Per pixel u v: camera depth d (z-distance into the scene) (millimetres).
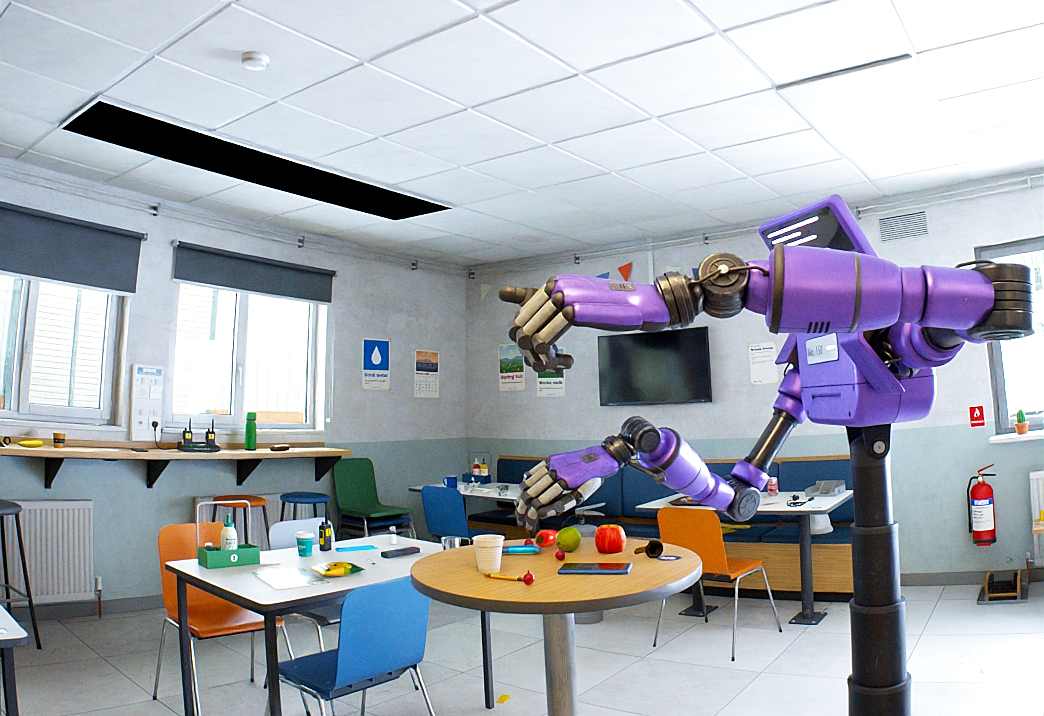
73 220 3764
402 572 2535
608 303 1073
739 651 3351
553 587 1323
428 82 2924
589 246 6157
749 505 2018
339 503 4929
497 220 5181
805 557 3877
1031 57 2849
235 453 4108
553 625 1457
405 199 4511
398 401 5804
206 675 2744
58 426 3441
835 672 2922
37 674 2330
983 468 4073
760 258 5367
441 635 3707
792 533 4345
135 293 4063
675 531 3642
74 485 3438
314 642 3418
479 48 2665
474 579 1382
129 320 4015
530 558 1589
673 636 3671
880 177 4508
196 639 3209
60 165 3670
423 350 6178
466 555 1614
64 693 2220
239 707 2457
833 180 4528
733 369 5251
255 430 4433
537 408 6059
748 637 3562
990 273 1073
